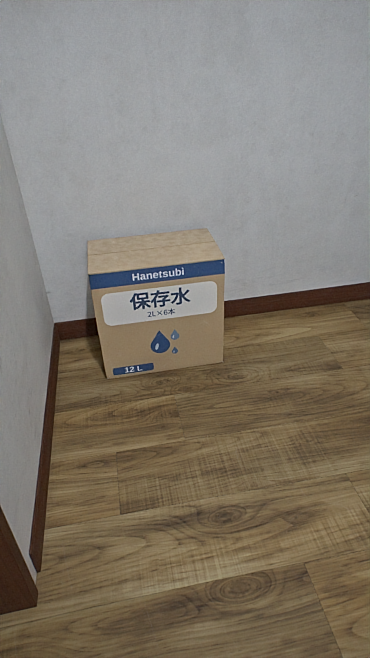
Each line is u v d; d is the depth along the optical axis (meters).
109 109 1.015
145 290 1.044
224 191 1.170
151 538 0.810
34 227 1.134
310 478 0.901
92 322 1.315
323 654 0.659
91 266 1.023
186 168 1.119
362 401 1.073
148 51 0.967
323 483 0.891
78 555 0.791
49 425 1.001
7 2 0.883
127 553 0.790
